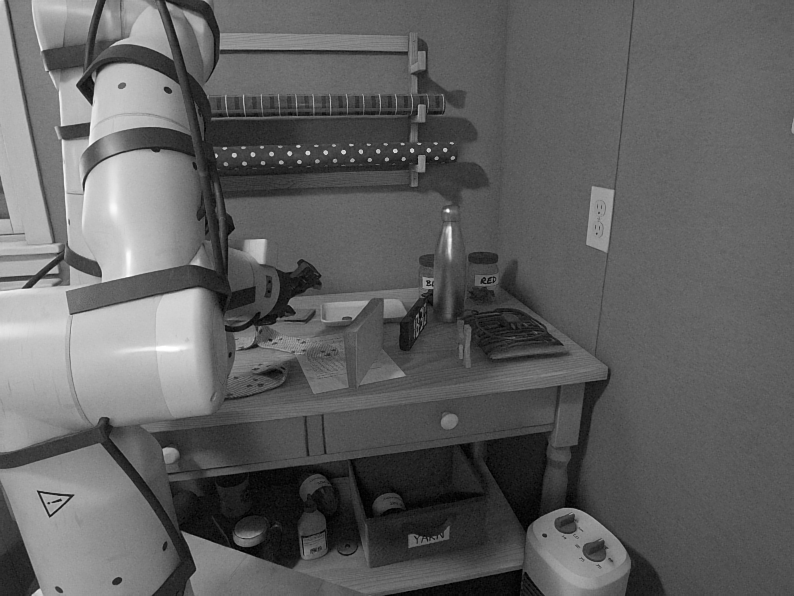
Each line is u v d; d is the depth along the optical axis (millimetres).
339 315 1174
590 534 765
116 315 364
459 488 1344
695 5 655
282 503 1341
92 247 414
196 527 1256
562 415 957
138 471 418
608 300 912
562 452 992
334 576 1113
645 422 831
